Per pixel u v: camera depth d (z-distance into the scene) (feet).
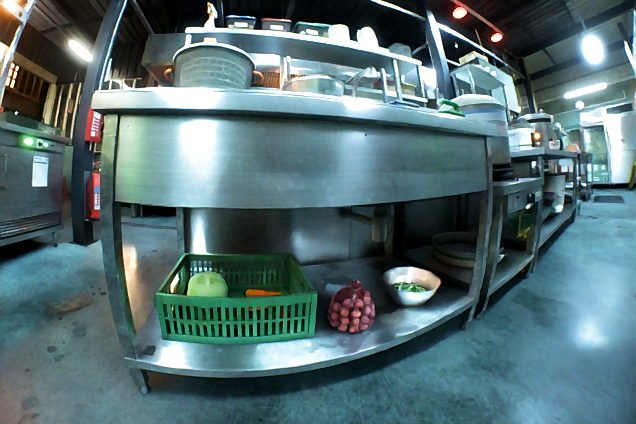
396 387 1.155
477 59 5.445
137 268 3.816
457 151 1.776
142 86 8.984
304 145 1.533
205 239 3.445
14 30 6.559
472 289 1.716
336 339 1.598
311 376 1.534
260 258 2.709
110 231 1.236
